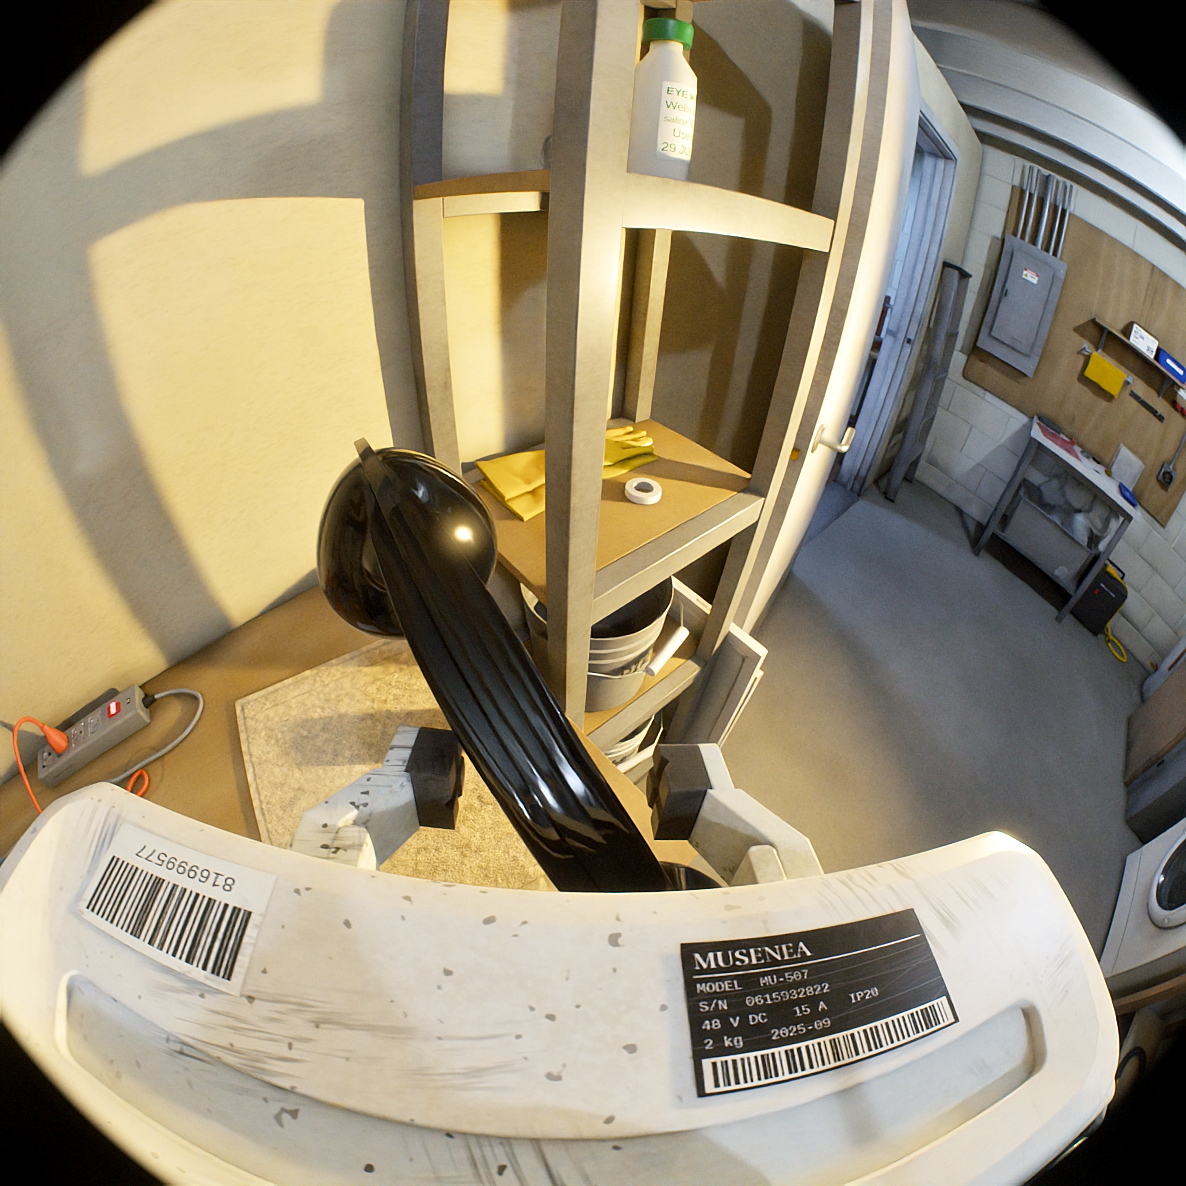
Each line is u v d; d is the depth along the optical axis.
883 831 1.263
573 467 0.405
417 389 0.587
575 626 0.561
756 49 0.467
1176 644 1.468
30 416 0.229
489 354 0.642
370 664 0.566
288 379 0.467
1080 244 1.164
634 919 0.058
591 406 0.376
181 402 0.381
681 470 0.768
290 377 0.467
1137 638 1.753
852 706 1.604
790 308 1.058
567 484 0.419
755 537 0.793
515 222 0.527
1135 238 0.825
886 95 0.350
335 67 0.238
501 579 0.956
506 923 0.055
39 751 0.337
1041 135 0.792
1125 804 1.142
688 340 0.898
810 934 0.055
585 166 0.233
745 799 0.093
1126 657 1.771
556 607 0.547
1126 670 1.714
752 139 0.632
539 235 0.562
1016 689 1.650
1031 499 2.151
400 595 0.101
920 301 1.745
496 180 0.295
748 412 1.218
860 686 1.667
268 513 0.545
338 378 0.513
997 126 0.954
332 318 0.459
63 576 0.341
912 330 1.862
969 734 1.503
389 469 0.115
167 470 0.408
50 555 0.316
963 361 2.206
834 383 0.795
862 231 0.535
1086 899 0.905
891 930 0.053
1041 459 2.047
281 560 0.596
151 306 0.291
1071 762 1.356
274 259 0.364
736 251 0.816
